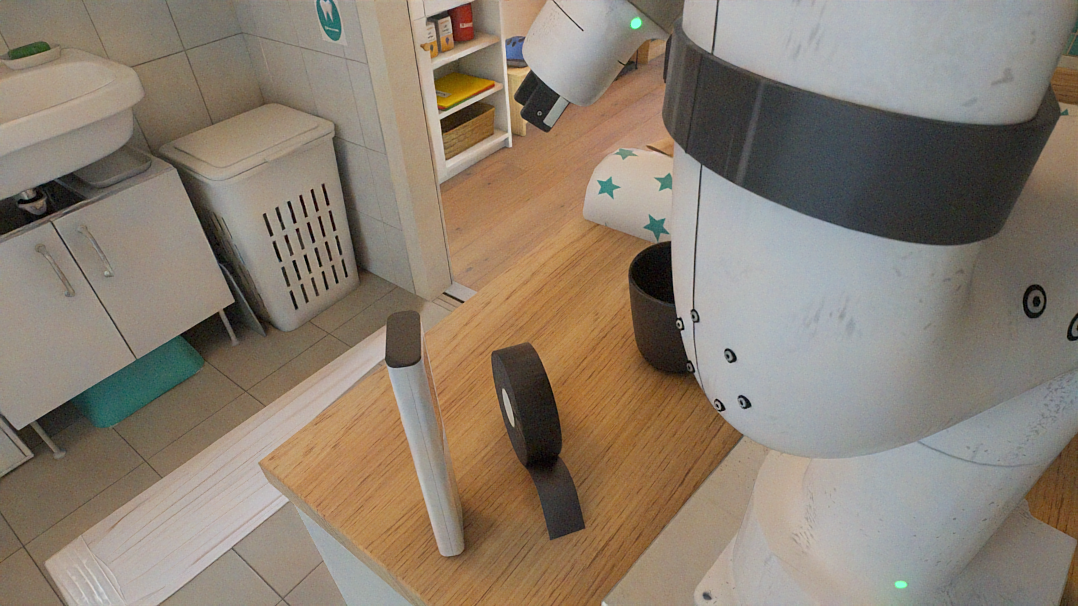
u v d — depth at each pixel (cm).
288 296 188.6
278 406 171.3
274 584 132.5
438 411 34.8
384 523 42.3
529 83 36.8
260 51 186.0
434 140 246.6
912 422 14.5
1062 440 21.2
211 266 171.5
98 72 141.6
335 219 191.2
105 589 132.2
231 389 177.6
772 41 10.6
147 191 150.5
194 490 150.9
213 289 174.6
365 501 43.7
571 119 312.5
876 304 11.8
